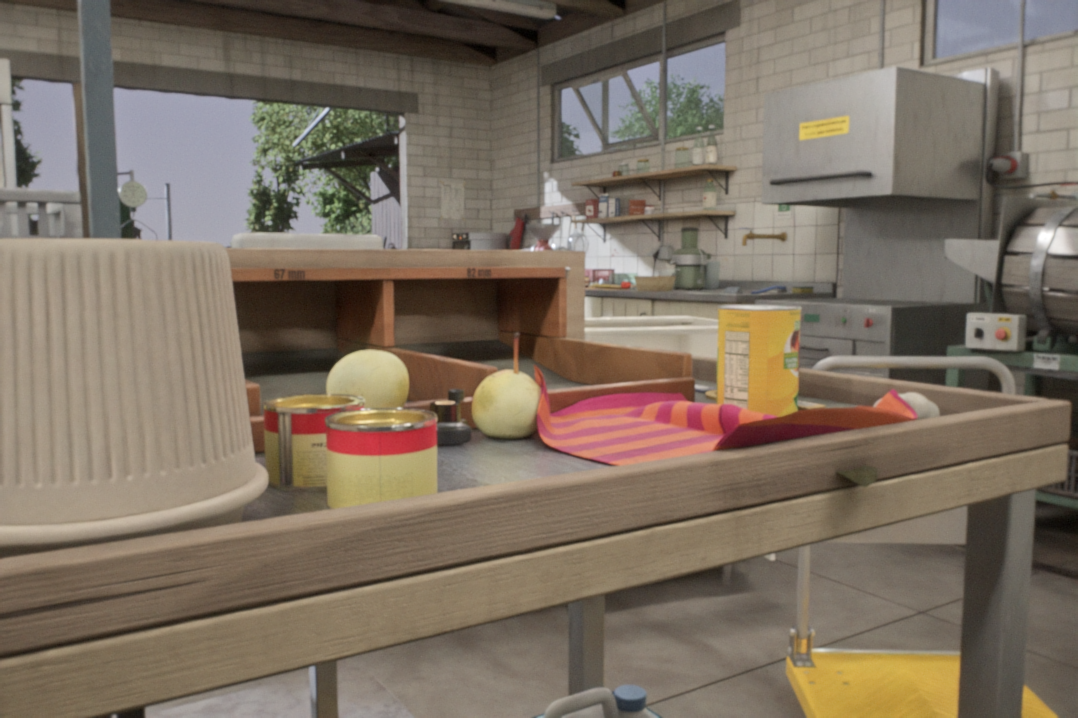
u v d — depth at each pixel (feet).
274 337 3.525
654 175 18.377
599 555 1.636
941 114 12.130
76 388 1.277
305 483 1.822
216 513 1.396
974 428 2.240
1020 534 2.522
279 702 6.417
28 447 1.262
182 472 1.367
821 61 15.563
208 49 21.048
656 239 19.493
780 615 8.709
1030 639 8.131
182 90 20.813
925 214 13.477
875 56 14.651
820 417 1.984
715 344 10.205
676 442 2.287
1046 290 11.736
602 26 20.703
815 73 15.686
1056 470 2.470
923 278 13.569
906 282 13.818
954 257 11.854
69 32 19.501
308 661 1.354
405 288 3.804
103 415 1.294
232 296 1.537
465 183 24.921
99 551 1.198
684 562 1.751
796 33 15.989
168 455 1.350
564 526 1.588
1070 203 11.713
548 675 7.449
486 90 25.051
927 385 2.816
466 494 1.493
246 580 1.293
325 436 1.822
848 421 2.057
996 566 2.527
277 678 7.405
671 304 15.823
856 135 12.116
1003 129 12.931
